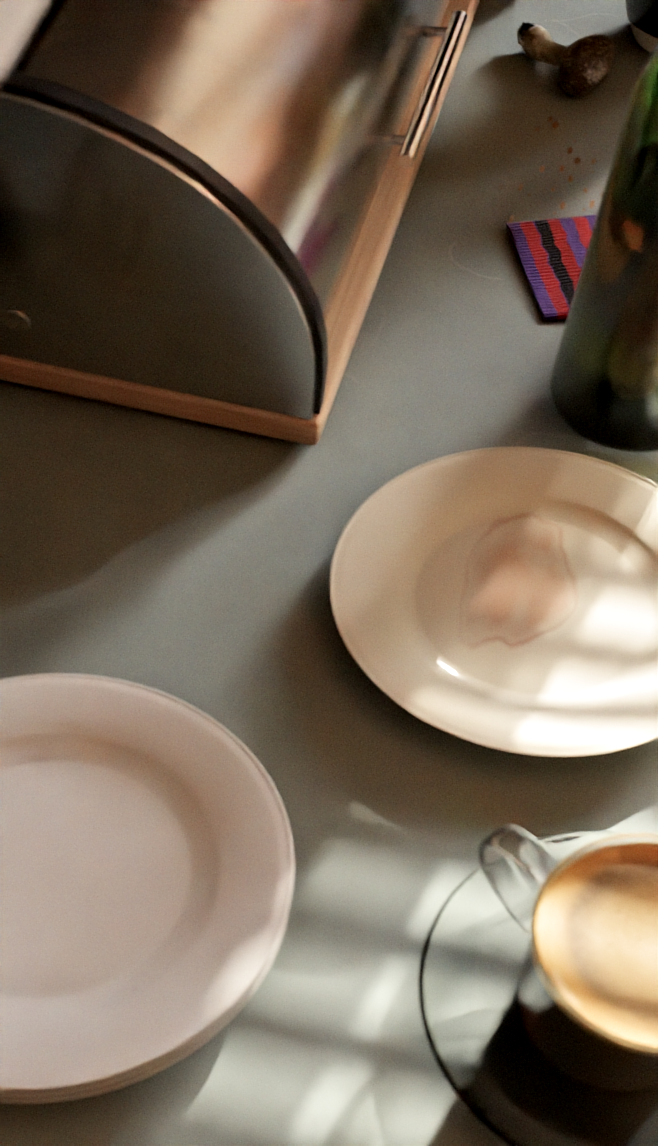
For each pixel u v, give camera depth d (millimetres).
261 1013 606
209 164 648
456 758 673
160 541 729
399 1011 609
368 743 675
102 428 765
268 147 690
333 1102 588
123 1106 583
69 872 607
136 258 684
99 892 603
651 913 564
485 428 780
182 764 630
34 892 602
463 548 727
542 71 939
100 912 599
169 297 699
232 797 621
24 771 630
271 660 696
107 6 675
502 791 666
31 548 722
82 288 707
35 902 599
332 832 650
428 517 730
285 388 732
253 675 691
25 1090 559
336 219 739
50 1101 565
